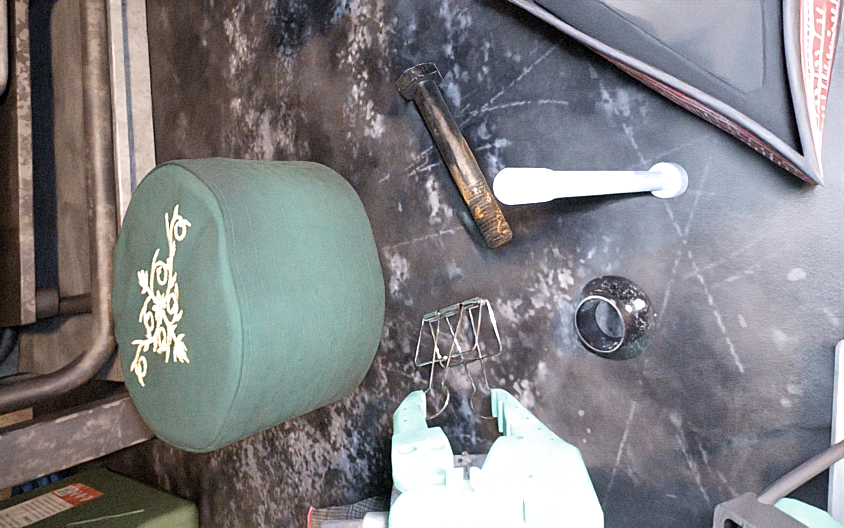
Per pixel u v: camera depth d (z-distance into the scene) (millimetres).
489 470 172
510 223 311
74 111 659
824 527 179
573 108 288
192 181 332
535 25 304
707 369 242
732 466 235
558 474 181
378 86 385
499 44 319
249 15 501
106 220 543
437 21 351
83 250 623
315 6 436
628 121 268
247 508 479
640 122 264
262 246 319
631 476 262
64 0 699
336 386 364
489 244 302
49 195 715
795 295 222
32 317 571
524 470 173
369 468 380
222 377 298
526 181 152
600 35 219
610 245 272
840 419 202
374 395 379
